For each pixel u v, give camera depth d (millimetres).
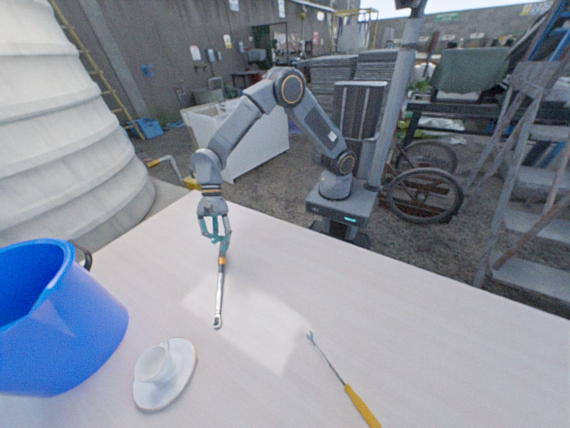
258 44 6460
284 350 485
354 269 649
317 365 459
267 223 841
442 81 2079
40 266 480
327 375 444
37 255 465
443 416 388
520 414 385
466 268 1454
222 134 538
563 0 2432
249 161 2624
